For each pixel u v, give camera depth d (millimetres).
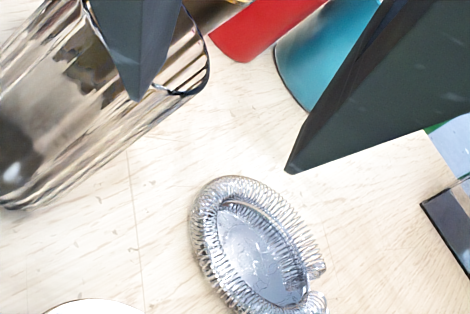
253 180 475
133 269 387
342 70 119
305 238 473
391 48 93
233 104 542
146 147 448
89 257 371
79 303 267
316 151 114
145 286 387
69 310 268
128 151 435
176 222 430
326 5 603
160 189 436
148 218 416
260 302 424
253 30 557
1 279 330
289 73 607
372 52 103
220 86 543
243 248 452
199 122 500
